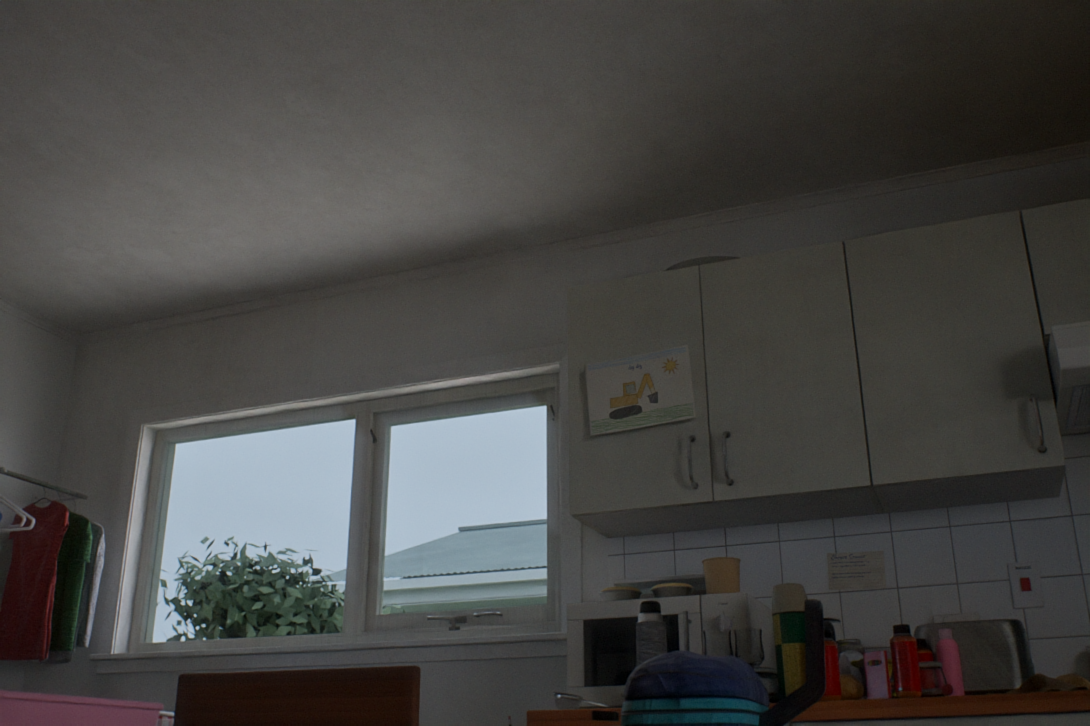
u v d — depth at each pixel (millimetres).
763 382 2787
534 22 2510
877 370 2683
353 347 3754
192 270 3737
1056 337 2378
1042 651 2612
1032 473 2499
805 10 2470
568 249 3545
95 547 3722
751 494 2698
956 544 2775
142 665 3623
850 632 2801
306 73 2688
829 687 2210
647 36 2560
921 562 2793
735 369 2829
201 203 3298
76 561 3648
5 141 2958
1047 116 2867
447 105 2823
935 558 2783
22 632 3540
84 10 2450
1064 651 2593
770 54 2624
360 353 3734
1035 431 2489
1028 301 2597
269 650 3424
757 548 2971
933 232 2749
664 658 948
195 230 3462
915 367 2649
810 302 2813
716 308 2910
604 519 2916
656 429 2856
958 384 2594
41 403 4082
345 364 3742
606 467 2874
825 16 2489
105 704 682
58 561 3680
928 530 2814
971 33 2543
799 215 3276
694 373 2870
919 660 2432
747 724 932
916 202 3146
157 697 3568
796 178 3176
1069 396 2466
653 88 2756
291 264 3699
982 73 2691
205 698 1505
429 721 3171
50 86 2722
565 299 3492
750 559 2968
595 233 3498
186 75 2689
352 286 3829
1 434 3884
